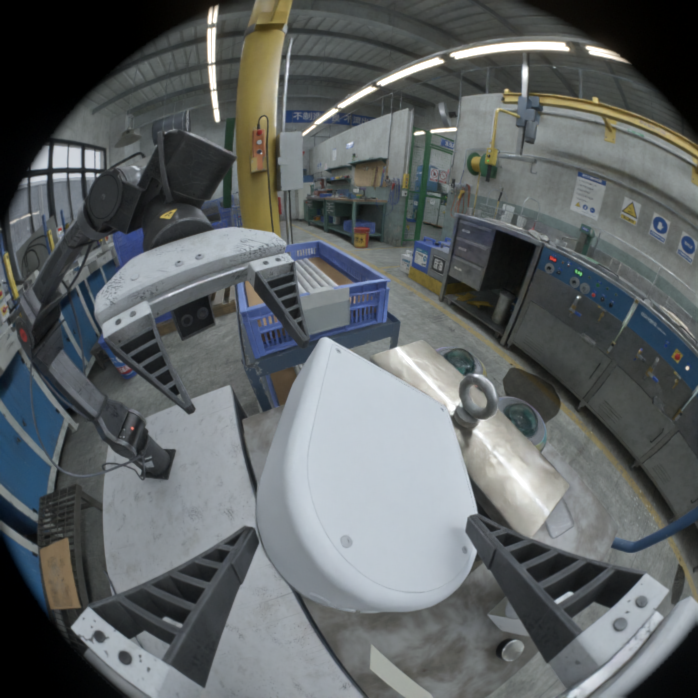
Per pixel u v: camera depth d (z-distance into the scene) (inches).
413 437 4.38
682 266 23.74
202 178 4.39
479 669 5.47
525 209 69.23
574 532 11.11
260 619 8.55
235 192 207.79
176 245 4.42
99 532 18.90
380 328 26.56
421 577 2.34
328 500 2.49
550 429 47.28
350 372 4.58
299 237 173.15
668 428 26.03
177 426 17.89
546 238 48.44
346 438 3.36
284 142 29.64
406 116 87.83
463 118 64.39
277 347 23.04
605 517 11.32
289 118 167.25
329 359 4.44
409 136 97.89
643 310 28.37
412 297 90.73
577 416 50.34
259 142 25.95
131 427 11.32
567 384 52.91
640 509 28.16
